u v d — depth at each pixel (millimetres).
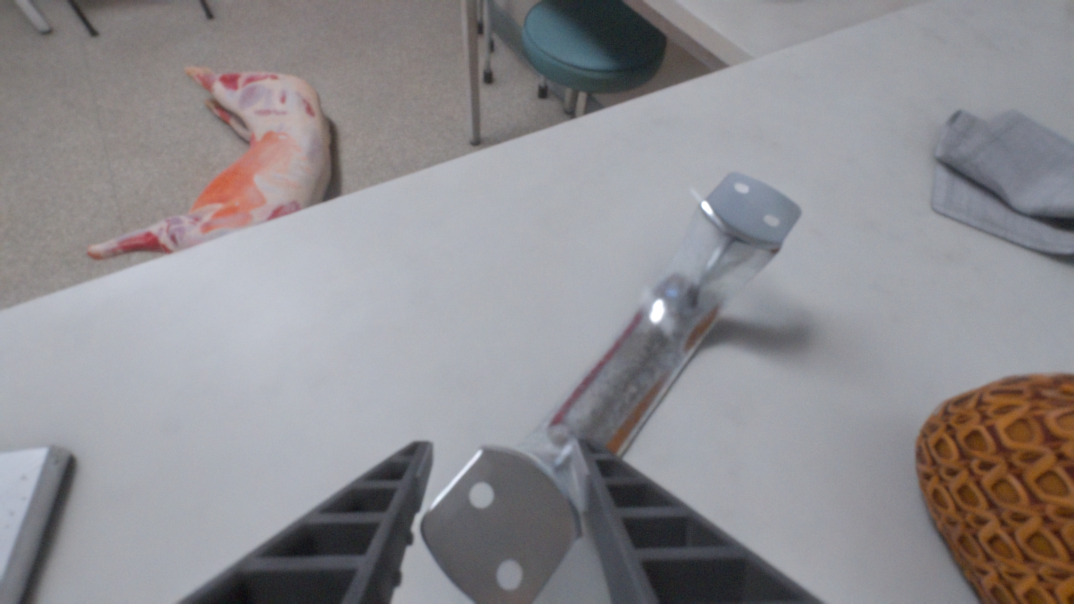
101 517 135
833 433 167
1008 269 217
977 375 185
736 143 252
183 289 177
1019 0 382
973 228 230
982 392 134
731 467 157
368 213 205
